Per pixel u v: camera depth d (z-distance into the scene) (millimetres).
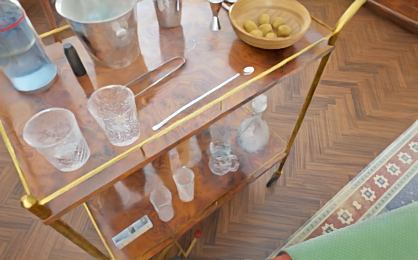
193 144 1150
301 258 582
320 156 1441
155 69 650
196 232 881
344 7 2250
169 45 711
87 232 1205
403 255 580
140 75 647
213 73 654
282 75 654
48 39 1963
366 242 596
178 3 706
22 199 403
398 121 1581
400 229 613
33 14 2135
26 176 496
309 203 1294
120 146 535
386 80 1771
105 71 653
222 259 1150
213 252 1165
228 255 1159
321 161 1424
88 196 481
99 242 1182
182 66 663
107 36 576
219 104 599
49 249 1163
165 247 924
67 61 671
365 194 1318
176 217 974
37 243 1176
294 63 678
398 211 666
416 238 598
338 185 1349
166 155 1118
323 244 606
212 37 733
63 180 492
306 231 1215
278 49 708
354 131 1537
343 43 1982
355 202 1294
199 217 975
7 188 1317
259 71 660
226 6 800
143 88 623
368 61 1874
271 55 694
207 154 1123
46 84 605
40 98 602
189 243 1185
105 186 493
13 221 1228
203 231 1214
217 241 1191
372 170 1392
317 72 796
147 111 585
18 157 518
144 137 547
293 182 1355
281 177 1369
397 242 593
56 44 708
